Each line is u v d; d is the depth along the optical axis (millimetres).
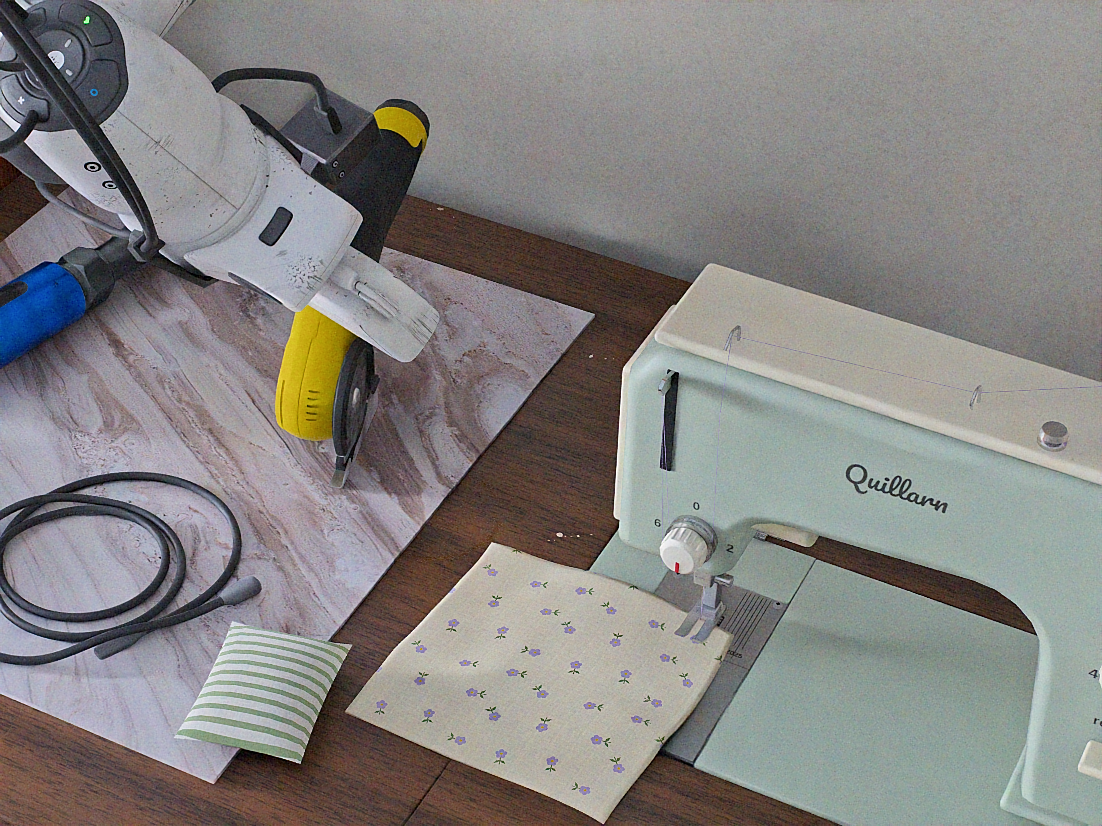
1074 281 1411
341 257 1180
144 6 1152
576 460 1372
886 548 1101
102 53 1065
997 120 1370
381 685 1218
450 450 1371
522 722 1199
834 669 1238
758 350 1088
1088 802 1137
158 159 1098
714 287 1127
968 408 1058
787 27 1400
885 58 1380
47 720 1194
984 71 1354
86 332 1451
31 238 1531
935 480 1062
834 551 1315
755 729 1202
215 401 1401
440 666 1230
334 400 1305
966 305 1459
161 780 1164
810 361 1082
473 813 1153
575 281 1516
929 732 1204
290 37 1593
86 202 1567
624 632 1252
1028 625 1272
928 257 1451
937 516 1074
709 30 1428
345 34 1568
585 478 1359
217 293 1488
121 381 1413
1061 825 1148
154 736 1183
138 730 1186
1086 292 1411
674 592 1282
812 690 1225
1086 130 1346
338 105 1265
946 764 1186
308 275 1167
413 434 1381
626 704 1209
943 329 1478
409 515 1324
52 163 1094
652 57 1460
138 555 1290
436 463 1361
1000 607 1282
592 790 1164
